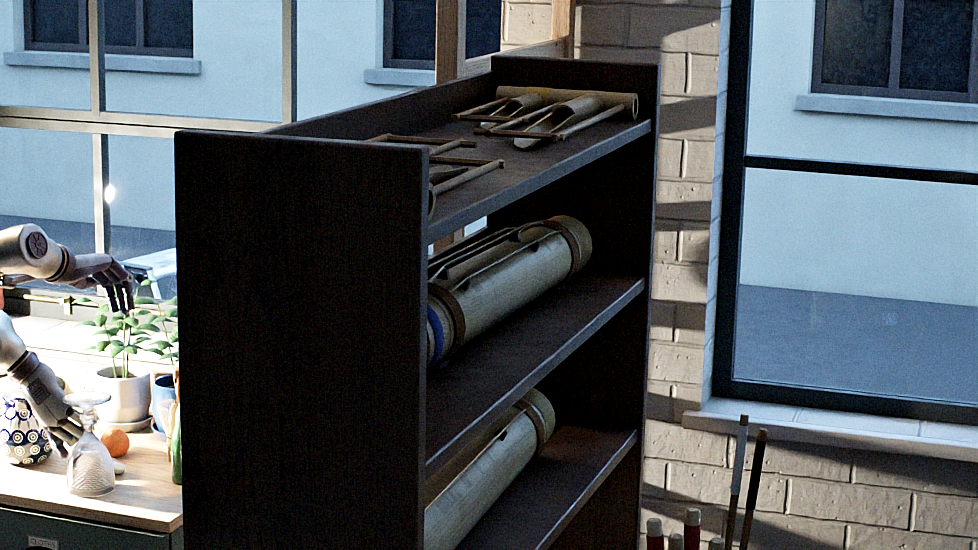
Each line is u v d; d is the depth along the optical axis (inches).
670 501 119.19
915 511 113.20
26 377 114.29
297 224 54.38
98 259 108.06
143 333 126.51
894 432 112.80
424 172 52.81
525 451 76.88
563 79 84.67
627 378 86.91
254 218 54.87
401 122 73.91
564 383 88.17
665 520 119.63
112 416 126.39
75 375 131.98
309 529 56.69
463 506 68.30
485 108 80.27
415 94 75.21
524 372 67.38
